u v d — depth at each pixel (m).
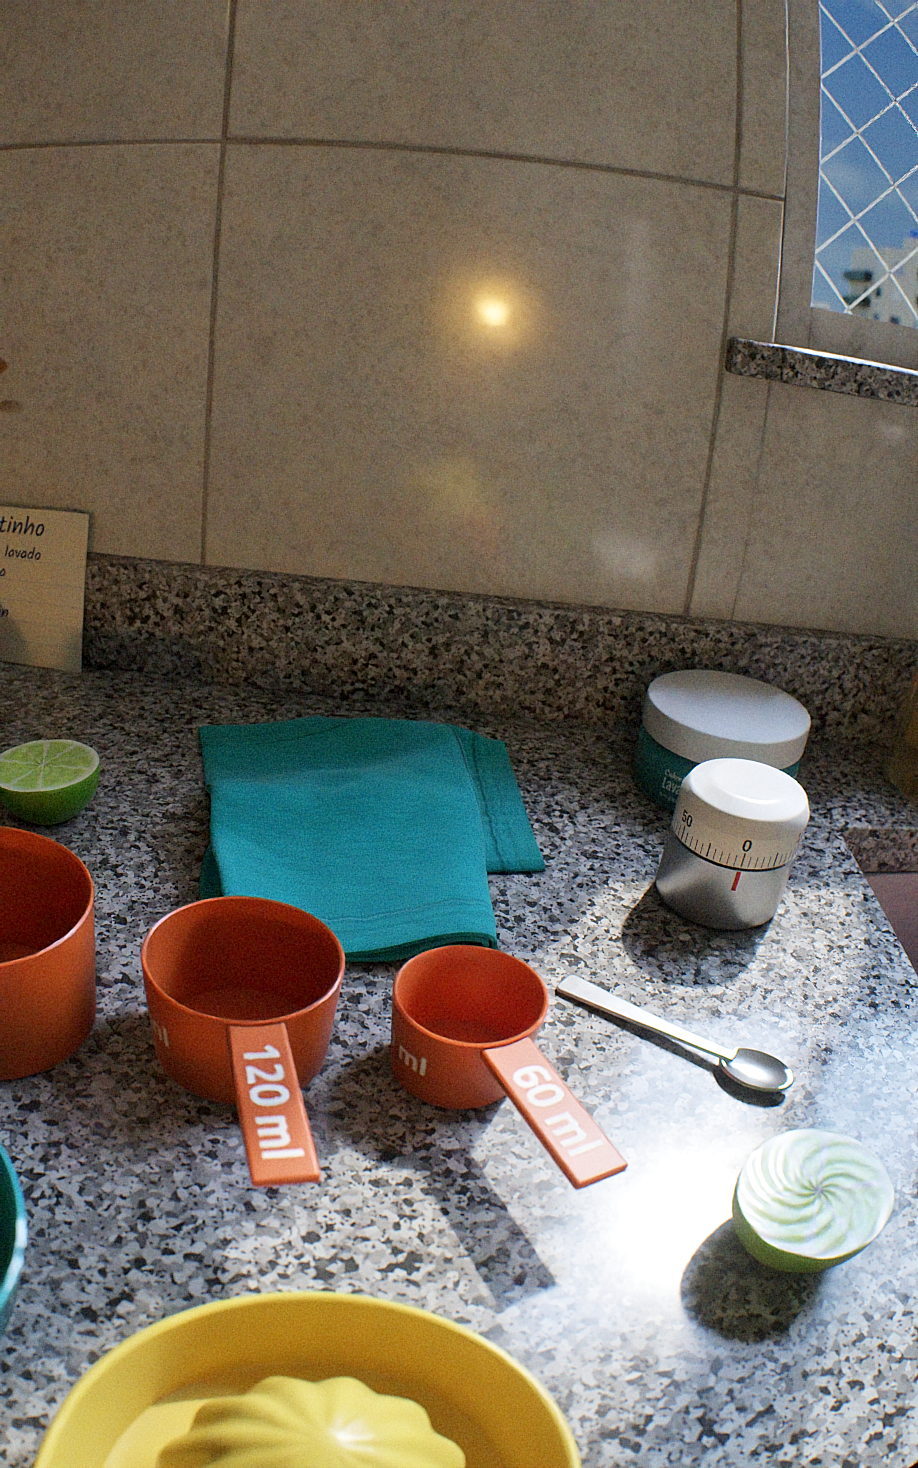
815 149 0.483
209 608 0.589
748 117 0.473
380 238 0.530
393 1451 0.116
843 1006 0.316
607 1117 0.273
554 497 0.558
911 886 0.457
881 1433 0.130
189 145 0.530
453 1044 0.266
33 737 0.512
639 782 0.492
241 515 0.590
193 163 0.533
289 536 0.589
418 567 0.582
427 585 0.585
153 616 0.597
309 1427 0.118
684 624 0.548
